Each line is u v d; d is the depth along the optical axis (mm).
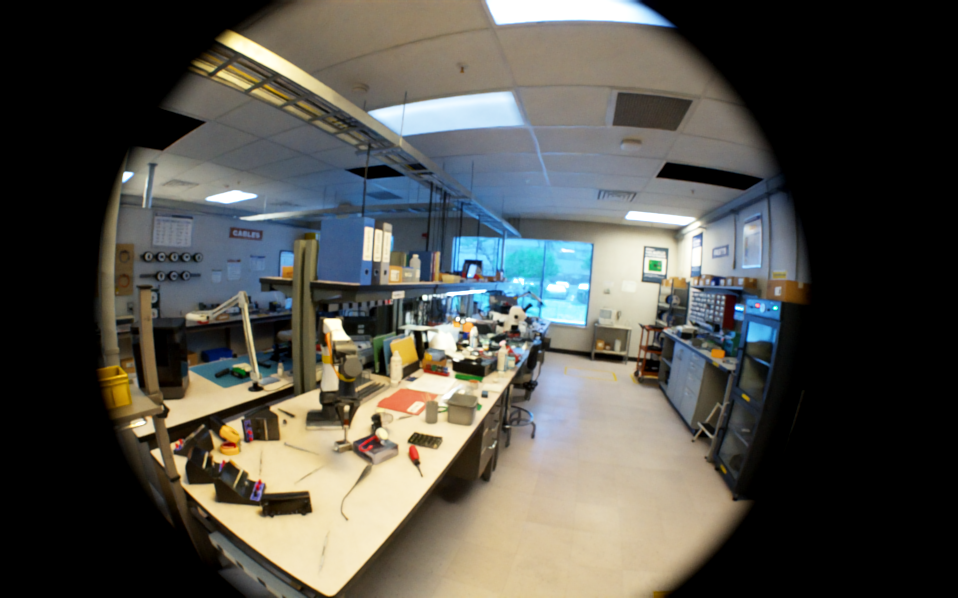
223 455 931
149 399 611
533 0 1018
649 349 4724
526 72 1648
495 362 2312
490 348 2987
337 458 1063
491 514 1851
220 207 6078
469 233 7139
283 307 4763
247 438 1052
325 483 909
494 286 3990
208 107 1869
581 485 2154
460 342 2830
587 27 1138
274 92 1266
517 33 1287
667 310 5682
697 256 4478
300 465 981
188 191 4435
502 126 2459
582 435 2987
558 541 1583
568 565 1382
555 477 2277
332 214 5011
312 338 1650
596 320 6330
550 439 2912
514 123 2385
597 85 1648
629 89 1599
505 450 2696
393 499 878
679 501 1806
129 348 2645
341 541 675
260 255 4460
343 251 1526
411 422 1422
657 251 5771
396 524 770
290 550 605
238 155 3078
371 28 1281
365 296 1577
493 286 3943
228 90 1695
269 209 6652
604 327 6281
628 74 1449
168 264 3086
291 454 1038
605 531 1628
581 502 1949
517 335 3796
